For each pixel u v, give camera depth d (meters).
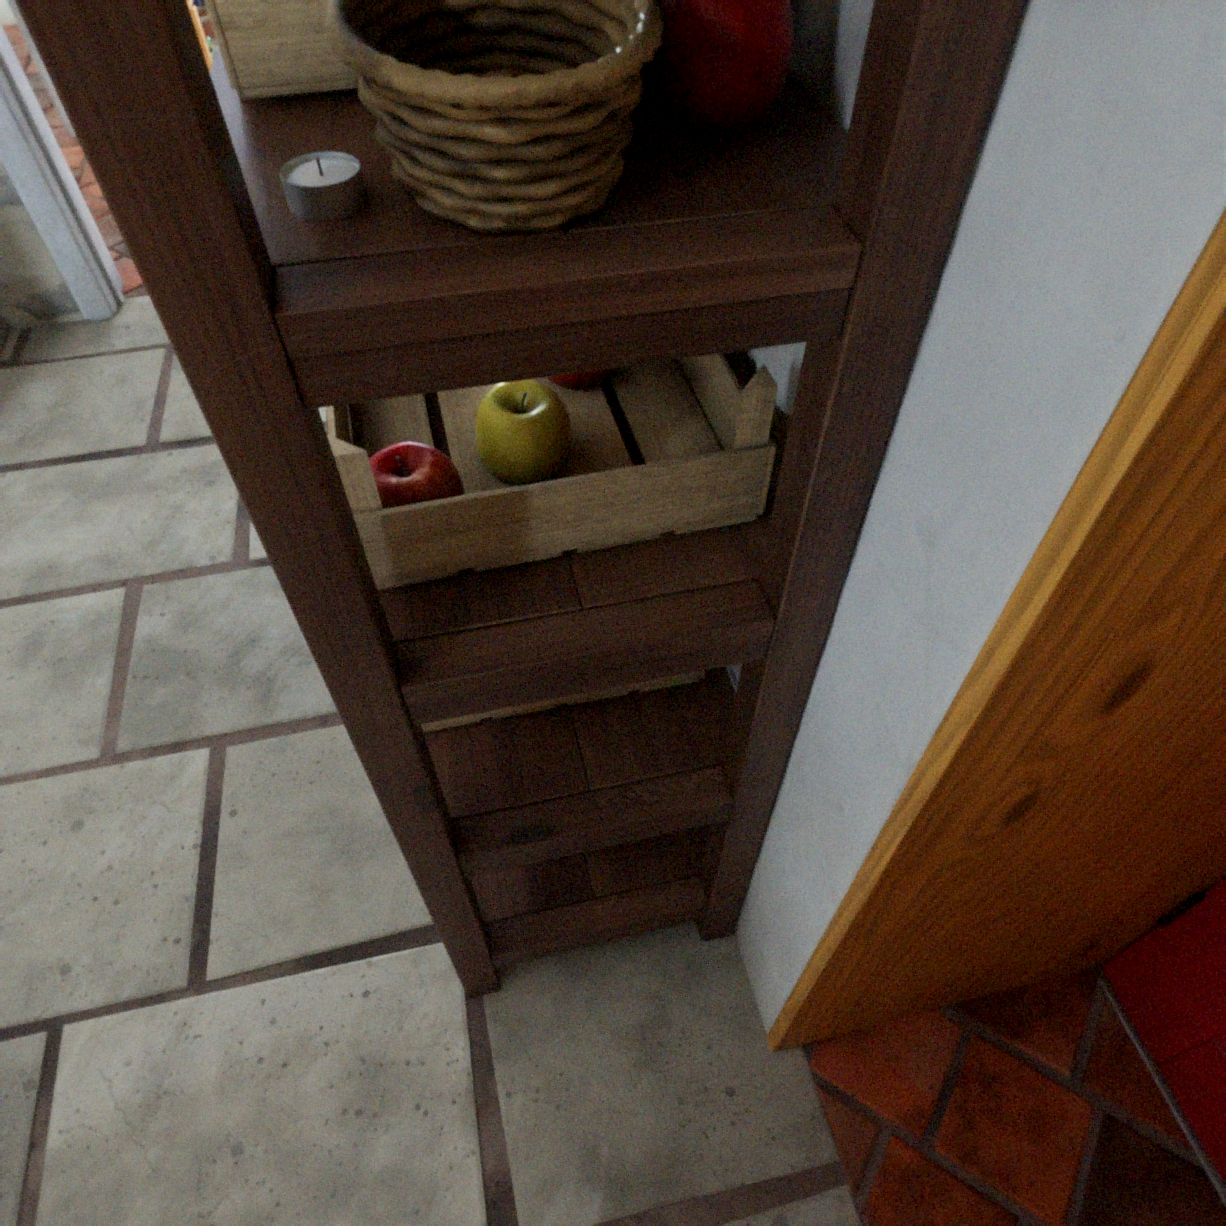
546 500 0.601
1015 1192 0.984
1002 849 0.662
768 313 0.424
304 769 1.320
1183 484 0.350
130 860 1.228
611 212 0.422
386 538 0.590
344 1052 1.071
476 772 0.857
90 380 1.932
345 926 1.169
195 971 1.136
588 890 1.069
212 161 0.314
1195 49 0.275
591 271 0.388
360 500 0.566
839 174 0.418
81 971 1.132
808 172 0.451
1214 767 0.630
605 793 0.844
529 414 0.648
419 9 0.449
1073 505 0.365
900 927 0.765
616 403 0.779
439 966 1.136
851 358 0.453
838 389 0.467
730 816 0.869
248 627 1.496
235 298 0.353
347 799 1.289
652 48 0.369
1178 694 0.512
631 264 0.392
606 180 0.409
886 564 0.545
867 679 0.604
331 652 0.534
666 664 0.638
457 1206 0.971
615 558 0.659
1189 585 0.415
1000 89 0.367
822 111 0.501
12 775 1.315
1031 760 0.538
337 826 1.261
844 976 0.856
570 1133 1.019
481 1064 1.068
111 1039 1.078
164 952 1.147
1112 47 0.306
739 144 0.472
